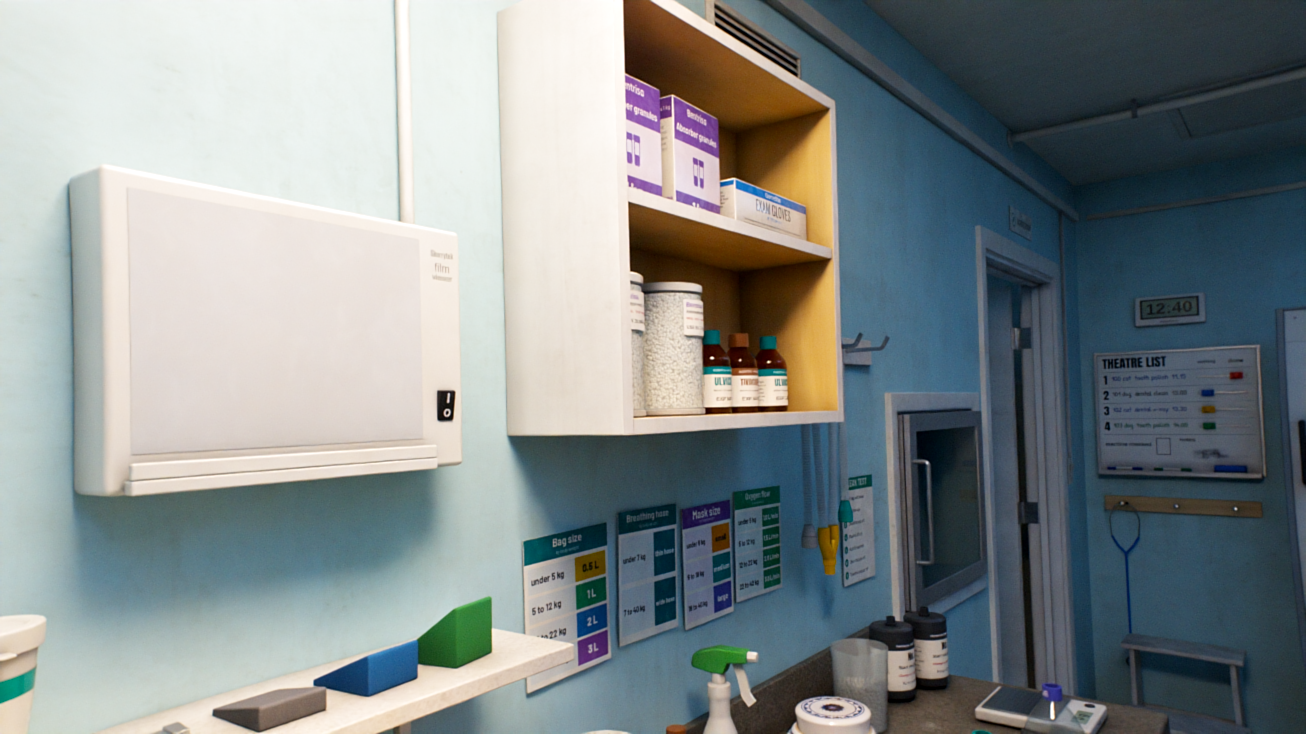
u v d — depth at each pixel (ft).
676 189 3.927
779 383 4.761
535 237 3.579
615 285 3.311
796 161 4.991
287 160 2.938
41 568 2.354
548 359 3.528
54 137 2.419
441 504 3.393
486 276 3.625
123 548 2.499
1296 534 10.724
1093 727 5.142
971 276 8.988
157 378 2.381
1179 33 7.849
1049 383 11.779
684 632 4.669
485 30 3.681
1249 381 11.828
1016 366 13.651
